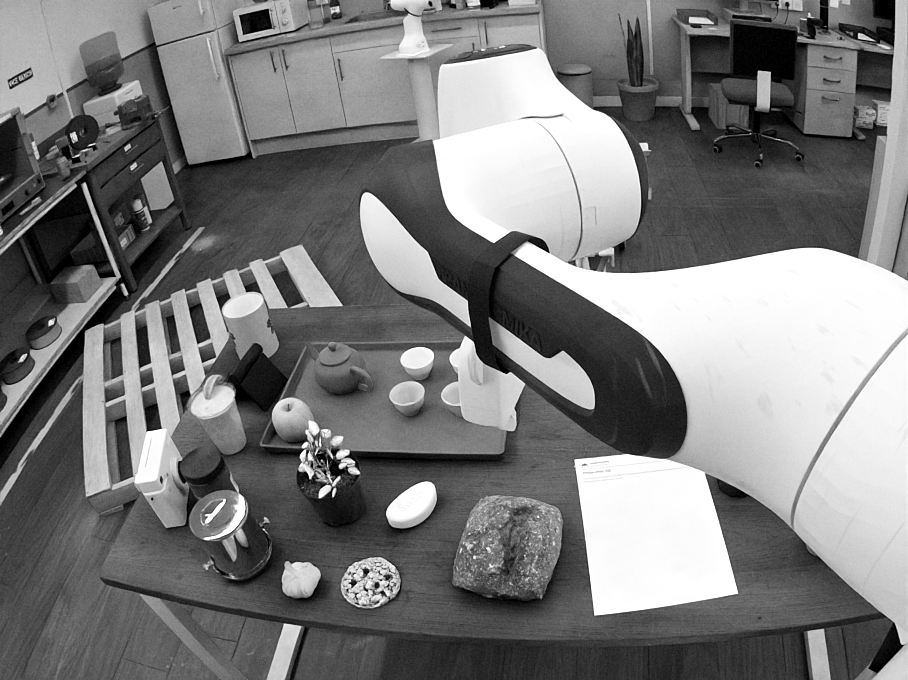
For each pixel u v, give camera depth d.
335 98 4.383
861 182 3.345
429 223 0.327
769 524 0.890
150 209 4.027
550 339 0.263
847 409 0.187
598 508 0.976
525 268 0.281
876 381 0.177
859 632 1.332
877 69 3.855
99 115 3.615
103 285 3.102
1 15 2.701
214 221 3.893
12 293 3.125
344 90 4.337
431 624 0.852
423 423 1.176
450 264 0.314
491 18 3.891
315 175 4.233
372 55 4.153
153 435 1.057
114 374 2.717
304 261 3.029
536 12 3.787
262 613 0.888
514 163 0.358
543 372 0.282
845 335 0.192
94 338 2.763
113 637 1.618
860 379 0.182
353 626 0.861
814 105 3.791
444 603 0.878
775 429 0.206
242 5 4.457
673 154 3.835
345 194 3.894
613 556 0.901
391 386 1.268
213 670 1.230
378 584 0.901
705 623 0.782
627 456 1.052
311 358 1.372
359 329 1.441
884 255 2.100
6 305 3.075
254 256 3.414
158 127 3.446
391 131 4.561
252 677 1.516
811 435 0.193
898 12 1.582
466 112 0.428
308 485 0.975
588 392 0.259
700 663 1.396
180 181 4.654
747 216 3.120
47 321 2.764
